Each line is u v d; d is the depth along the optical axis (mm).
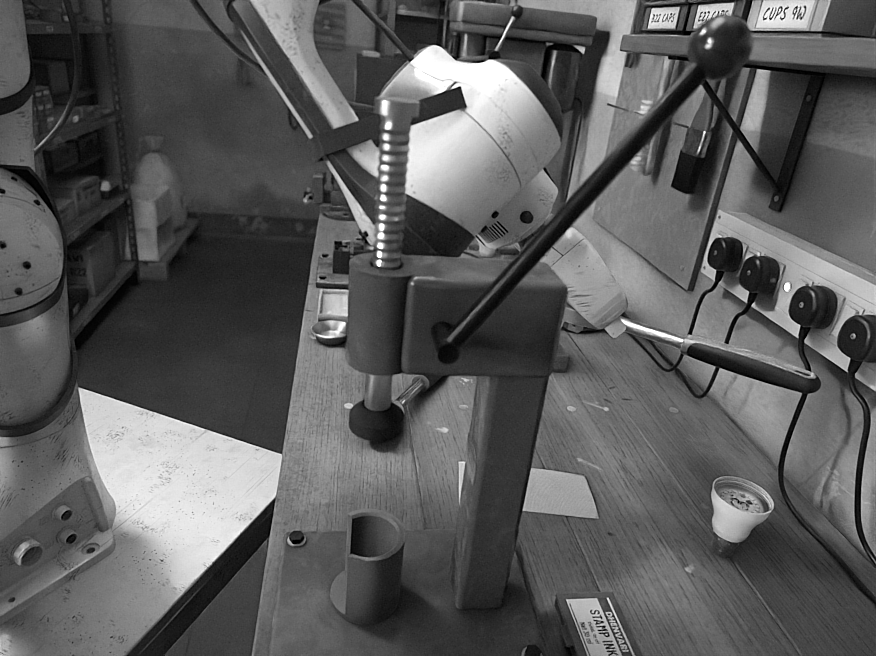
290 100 438
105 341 2605
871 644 553
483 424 448
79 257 2625
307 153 3913
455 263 419
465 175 448
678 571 612
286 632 491
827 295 658
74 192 2499
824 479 728
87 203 2613
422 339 403
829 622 571
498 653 492
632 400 913
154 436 827
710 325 963
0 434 550
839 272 662
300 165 3939
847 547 666
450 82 477
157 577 621
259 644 497
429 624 511
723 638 544
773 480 765
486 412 442
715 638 544
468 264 419
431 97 442
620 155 337
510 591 550
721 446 823
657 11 748
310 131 446
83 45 3504
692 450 808
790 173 793
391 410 446
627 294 1245
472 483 472
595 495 707
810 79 762
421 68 508
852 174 701
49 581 593
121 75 3594
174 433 838
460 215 458
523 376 427
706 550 643
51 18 2251
